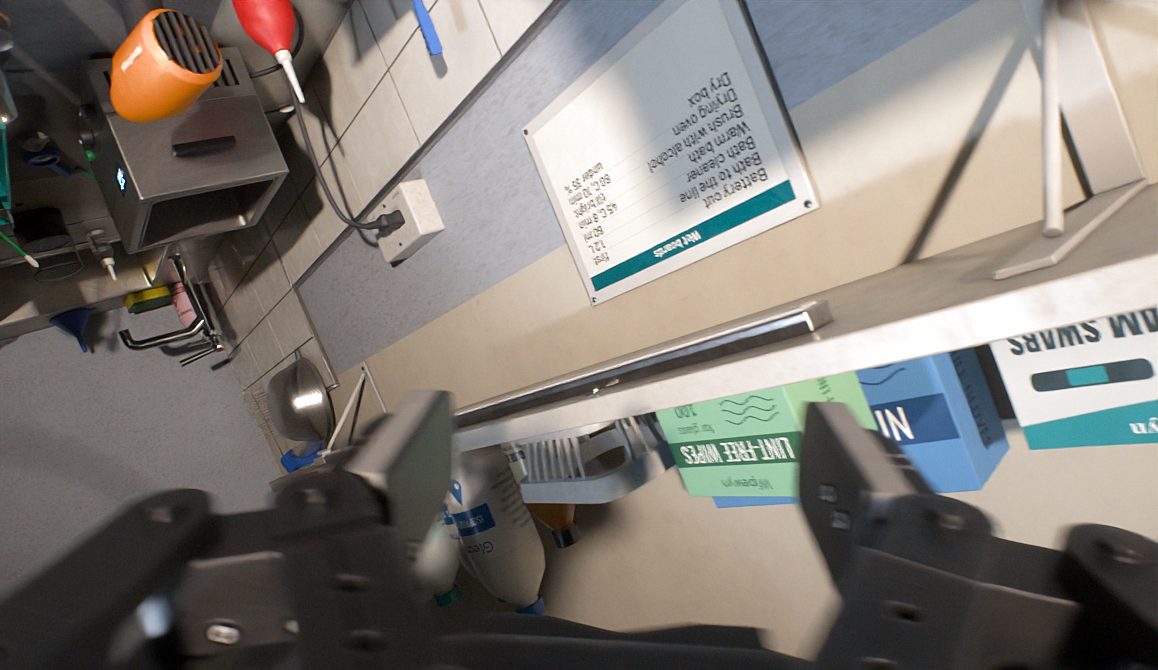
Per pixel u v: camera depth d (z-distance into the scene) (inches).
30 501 62.99
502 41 27.74
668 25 22.08
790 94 20.22
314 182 44.68
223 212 38.61
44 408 64.97
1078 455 17.74
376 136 37.16
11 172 36.81
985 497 19.92
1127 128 14.78
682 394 16.15
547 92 27.33
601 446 29.27
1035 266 11.14
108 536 3.43
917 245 19.02
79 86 32.01
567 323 31.17
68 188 41.11
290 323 56.80
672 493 29.78
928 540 3.40
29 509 62.84
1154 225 10.68
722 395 15.26
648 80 23.31
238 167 32.75
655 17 22.34
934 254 18.77
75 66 30.53
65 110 33.39
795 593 26.53
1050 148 13.06
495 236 32.99
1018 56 15.91
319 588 2.75
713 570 29.51
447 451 5.43
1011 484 19.25
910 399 16.57
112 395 68.37
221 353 74.84
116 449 67.66
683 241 24.42
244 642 3.77
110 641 2.99
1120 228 11.54
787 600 26.95
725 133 21.84
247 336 66.75
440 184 34.92
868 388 17.22
